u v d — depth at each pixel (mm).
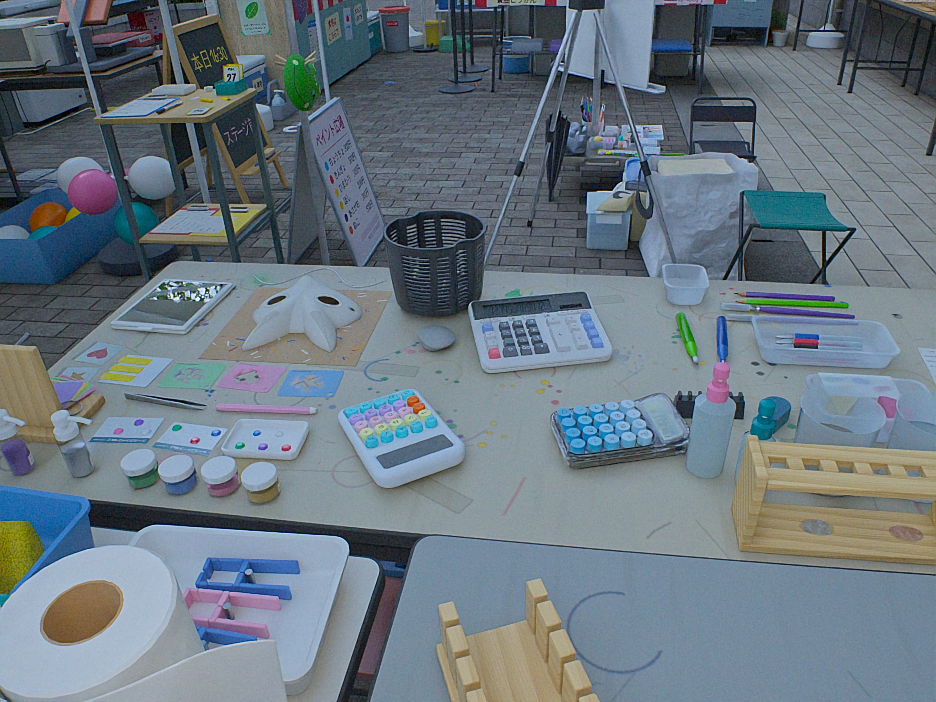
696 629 555
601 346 956
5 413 765
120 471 800
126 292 2771
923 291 1091
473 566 618
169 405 904
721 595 581
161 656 352
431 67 6417
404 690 521
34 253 2786
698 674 522
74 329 2534
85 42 3002
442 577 609
